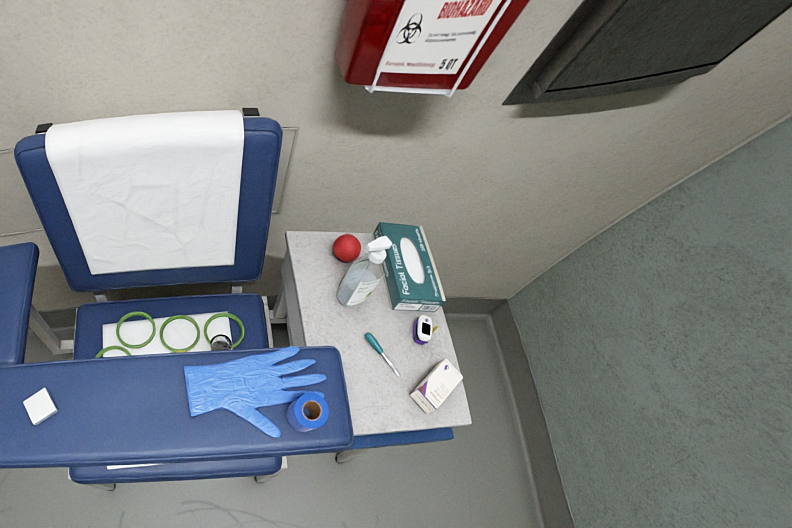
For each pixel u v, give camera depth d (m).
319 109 0.734
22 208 0.958
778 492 0.836
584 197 0.965
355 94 0.695
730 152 0.881
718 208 0.890
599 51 0.608
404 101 0.705
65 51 0.589
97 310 1.076
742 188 0.863
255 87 0.684
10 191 0.892
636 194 0.971
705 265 0.905
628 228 1.038
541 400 1.389
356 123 0.765
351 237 0.776
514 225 1.076
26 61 0.597
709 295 0.900
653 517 1.019
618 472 1.095
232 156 0.632
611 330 1.093
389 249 0.783
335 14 0.559
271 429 0.652
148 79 0.656
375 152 0.843
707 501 0.923
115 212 0.742
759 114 0.808
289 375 0.685
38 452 0.644
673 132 0.812
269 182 0.707
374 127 0.772
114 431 0.657
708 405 0.908
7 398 0.672
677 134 0.818
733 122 0.815
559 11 0.584
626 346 1.056
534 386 1.420
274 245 1.216
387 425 0.719
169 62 0.626
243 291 1.481
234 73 0.654
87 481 0.951
